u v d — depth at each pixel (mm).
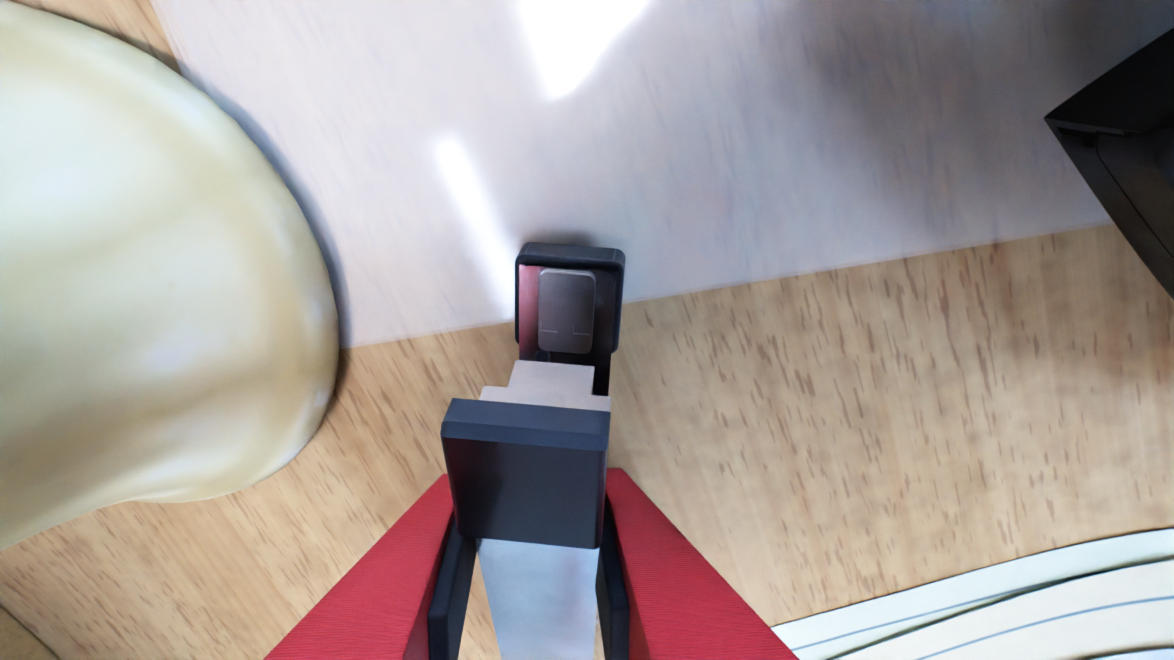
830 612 122
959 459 107
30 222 76
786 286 98
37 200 77
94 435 79
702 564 67
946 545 114
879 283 97
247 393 96
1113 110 68
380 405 114
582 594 86
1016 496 109
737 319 101
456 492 64
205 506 127
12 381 71
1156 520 108
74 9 92
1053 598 114
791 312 100
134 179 83
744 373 104
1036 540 112
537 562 81
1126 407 101
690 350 104
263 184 92
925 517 112
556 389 77
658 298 101
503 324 105
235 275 90
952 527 112
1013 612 116
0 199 75
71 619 142
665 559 68
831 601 121
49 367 73
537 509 65
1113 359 98
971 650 121
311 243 97
